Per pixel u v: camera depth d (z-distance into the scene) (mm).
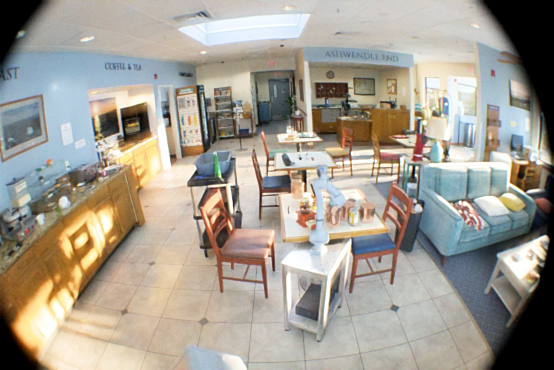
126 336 1756
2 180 1576
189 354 828
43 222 1787
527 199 1994
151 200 4550
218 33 4621
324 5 2511
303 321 1757
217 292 2329
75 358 1396
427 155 4265
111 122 4752
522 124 3030
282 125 11322
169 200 4486
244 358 1622
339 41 5043
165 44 3923
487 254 2148
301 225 1880
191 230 3461
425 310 1754
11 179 1718
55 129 2450
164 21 2592
